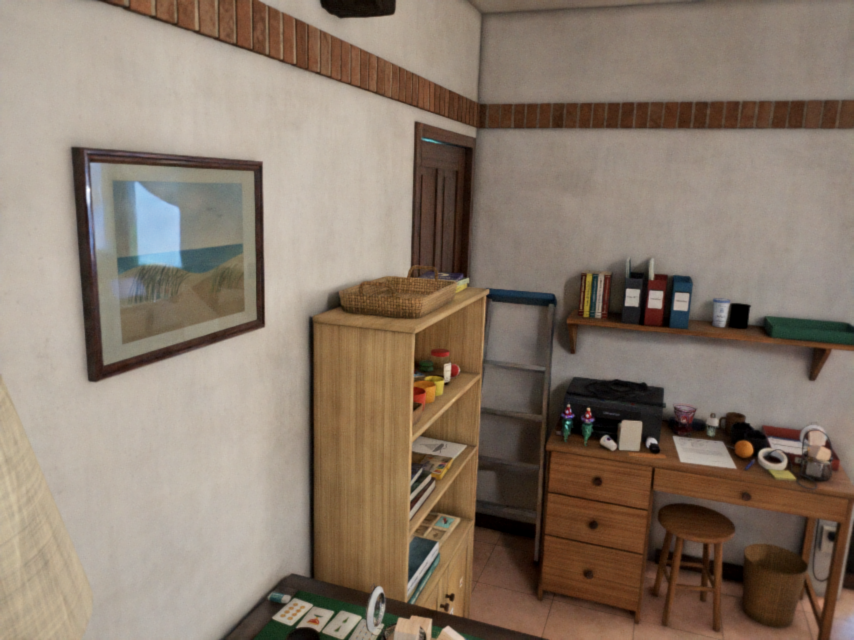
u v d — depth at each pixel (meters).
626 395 2.930
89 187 1.102
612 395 2.958
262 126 1.574
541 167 3.163
